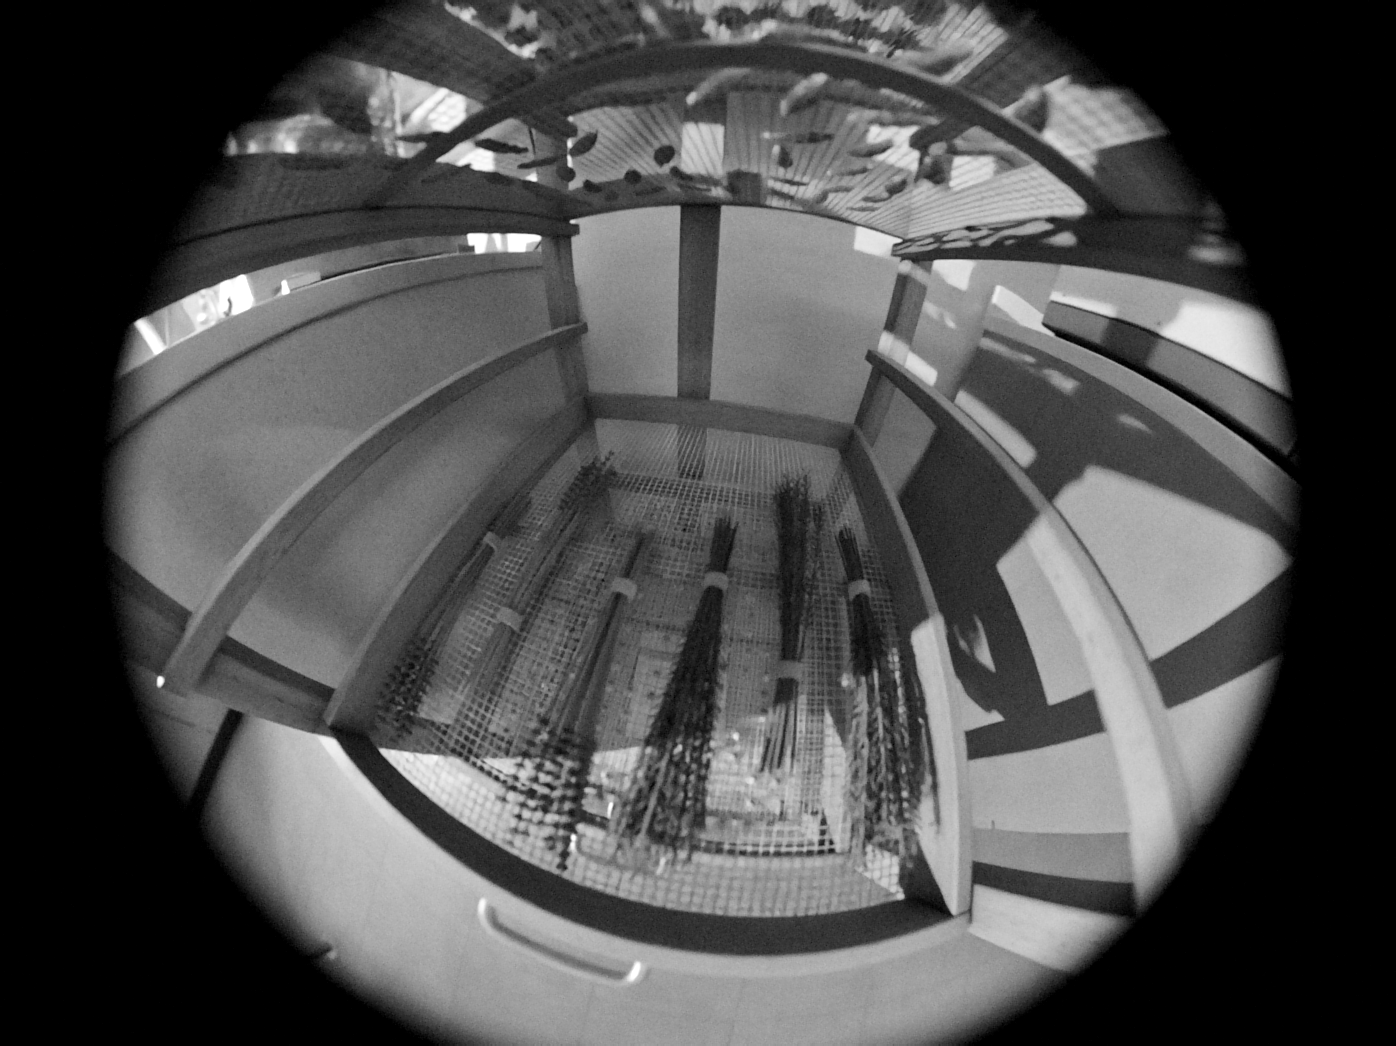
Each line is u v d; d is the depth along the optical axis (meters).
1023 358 0.229
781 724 0.132
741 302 0.429
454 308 0.214
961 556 0.377
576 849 0.134
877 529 0.271
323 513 0.119
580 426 0.419
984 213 0.074
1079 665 0.114
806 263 0.355
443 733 0.175
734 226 0.331
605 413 0.426
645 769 0.106
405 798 0.060
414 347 0.184
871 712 0.131
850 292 0.371
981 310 0.301
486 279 0.240
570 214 0.210
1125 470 0.093
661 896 0.260
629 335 0.503
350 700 0.082
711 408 0.394
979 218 0.078
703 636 0.175
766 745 0.127
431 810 0.066
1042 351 0.191
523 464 0.301
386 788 0.056
